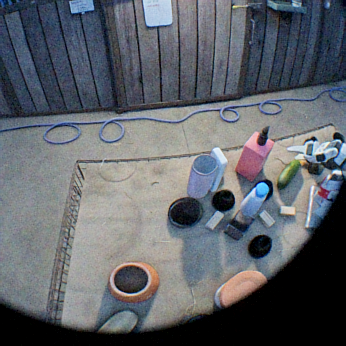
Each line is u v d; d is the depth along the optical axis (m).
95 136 1.969
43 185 1.552
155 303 0.309
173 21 1.673
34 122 2.252
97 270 0.409
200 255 0.402
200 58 1.838
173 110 2.116
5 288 0.781
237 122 1.814
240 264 0.342
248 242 0.388
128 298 0.298
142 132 1.930
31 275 0.902
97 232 0.511
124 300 0.308
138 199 0.590
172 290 0.334
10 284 0.816
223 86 1.987
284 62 1.862
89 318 0.283
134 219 0.535
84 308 0.310
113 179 0.666
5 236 1.146
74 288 0.362
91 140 1.931
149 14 1.644
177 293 0.323
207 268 0.364
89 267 0.418
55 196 1.459
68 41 1.860
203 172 0.569
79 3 1.664
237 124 1.793
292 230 0.356
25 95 2.196
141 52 1.835
